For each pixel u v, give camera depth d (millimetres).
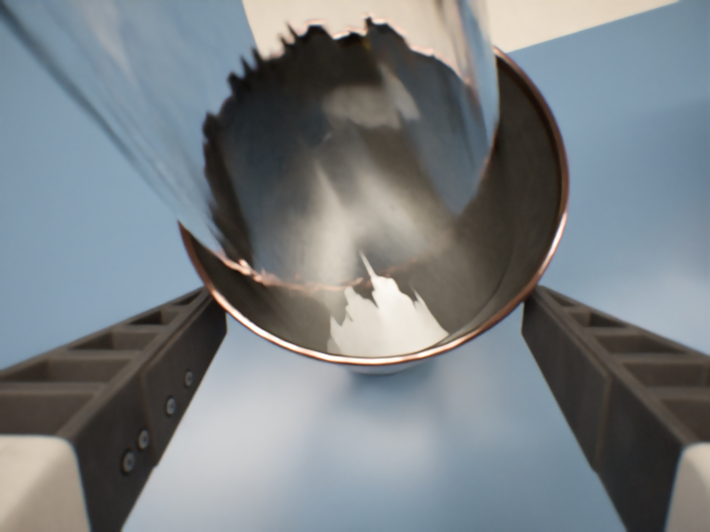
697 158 332
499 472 283
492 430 290
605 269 314
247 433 295
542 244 144
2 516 65
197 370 130
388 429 292
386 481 284
